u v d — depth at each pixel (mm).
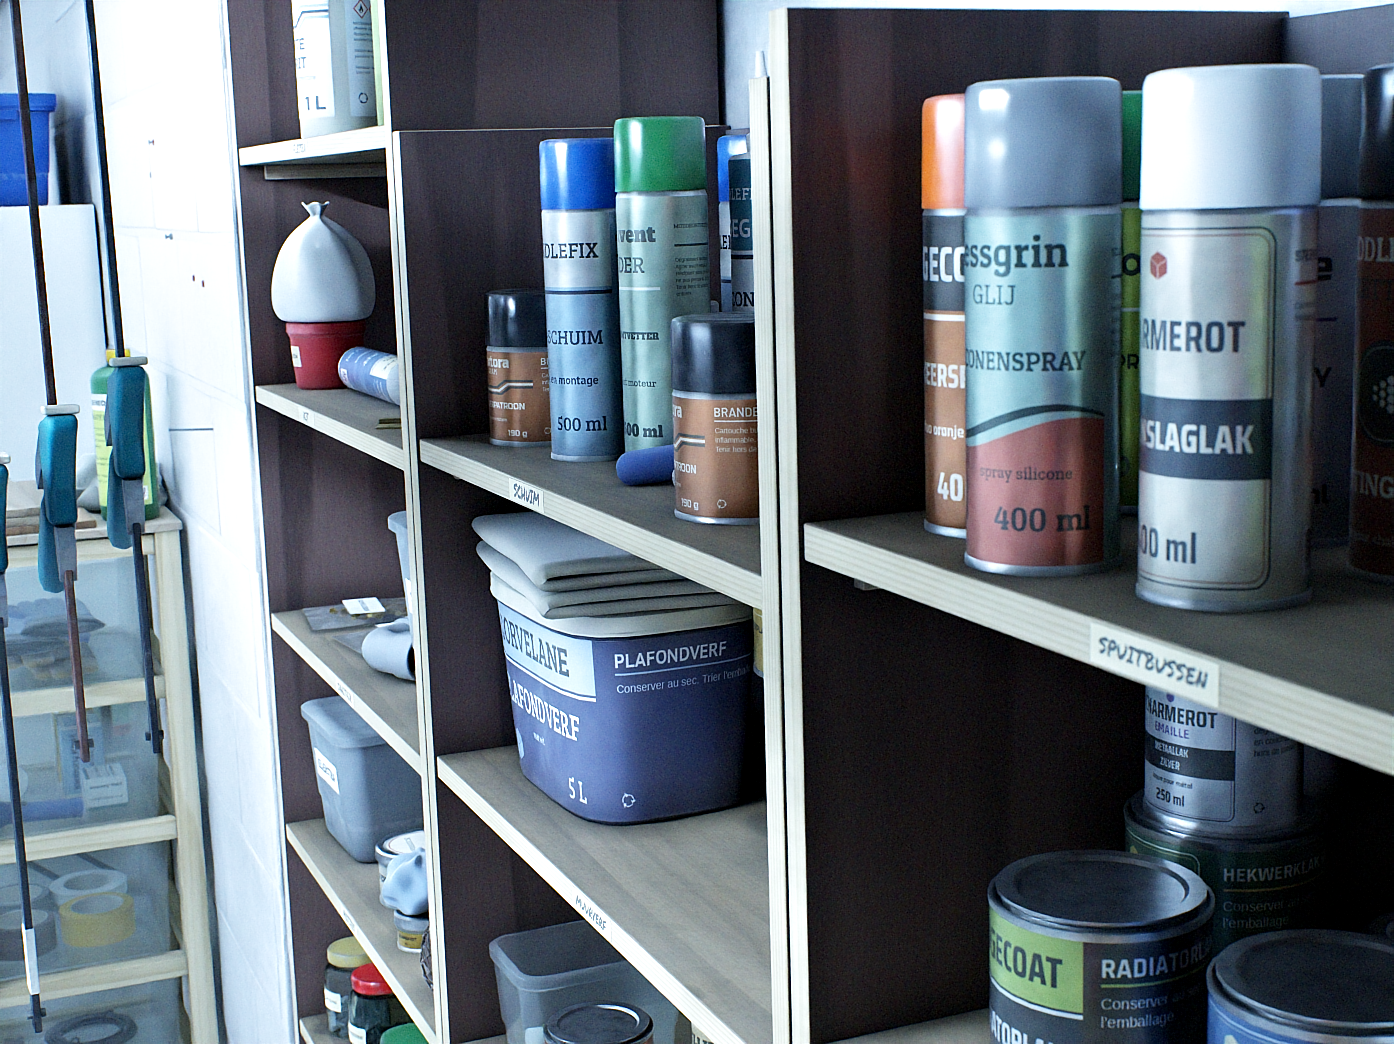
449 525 1617
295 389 2194
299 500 2295
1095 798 1036
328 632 2188
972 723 998
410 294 1576
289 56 2216
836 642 960
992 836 1014
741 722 1469
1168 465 727
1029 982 845
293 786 2343
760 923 1247
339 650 2099
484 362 1609
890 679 975
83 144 3629
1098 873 890
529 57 1611
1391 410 749
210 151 2359
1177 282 713
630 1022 1506
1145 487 742
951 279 873
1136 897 859
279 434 2274
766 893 1299
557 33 1617
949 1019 1014
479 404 1612
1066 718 1021
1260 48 1008
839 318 934
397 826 2196
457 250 1586
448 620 1629
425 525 1609
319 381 2176
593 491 1288
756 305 960
